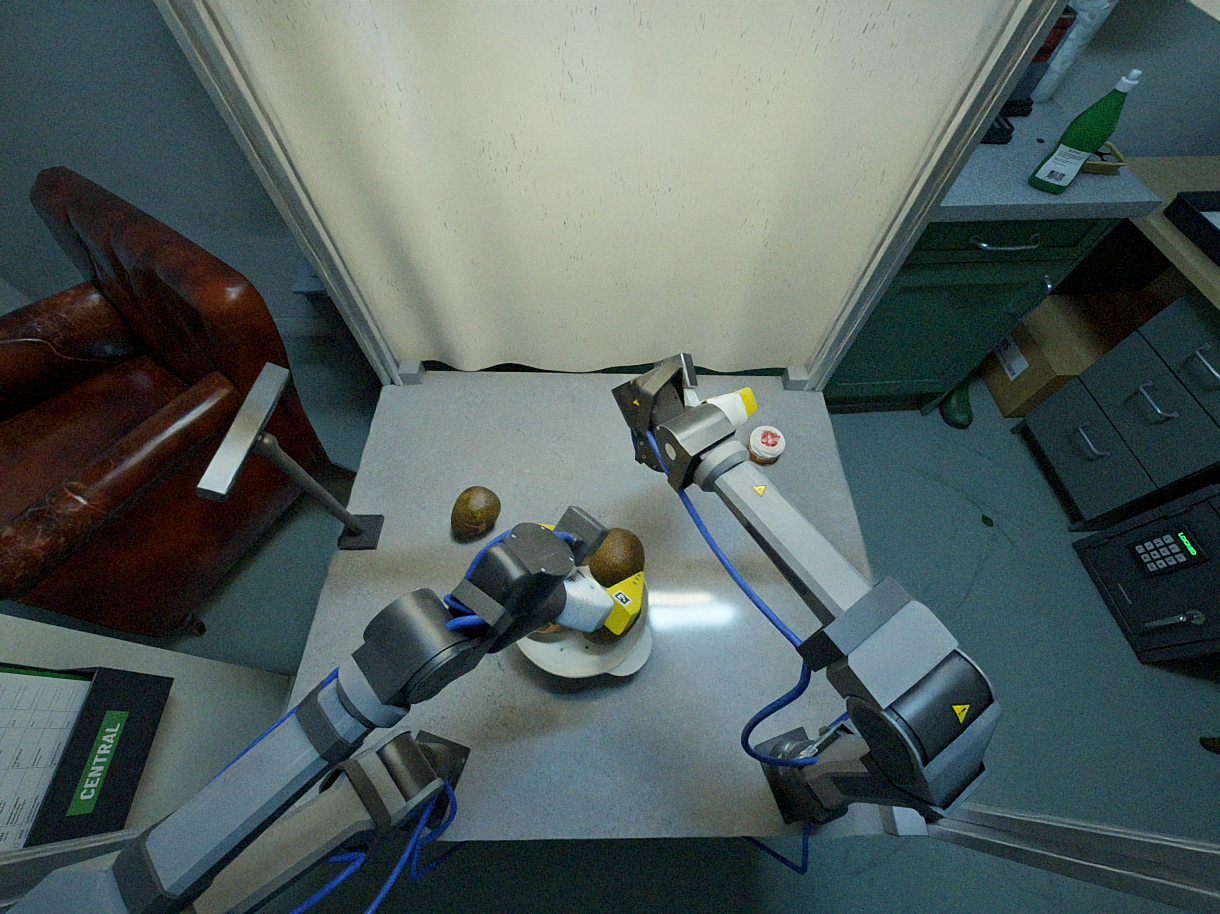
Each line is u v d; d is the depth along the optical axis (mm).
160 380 1305
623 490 888
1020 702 1400
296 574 1517
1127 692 1423
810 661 381
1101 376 1525
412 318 924
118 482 987
